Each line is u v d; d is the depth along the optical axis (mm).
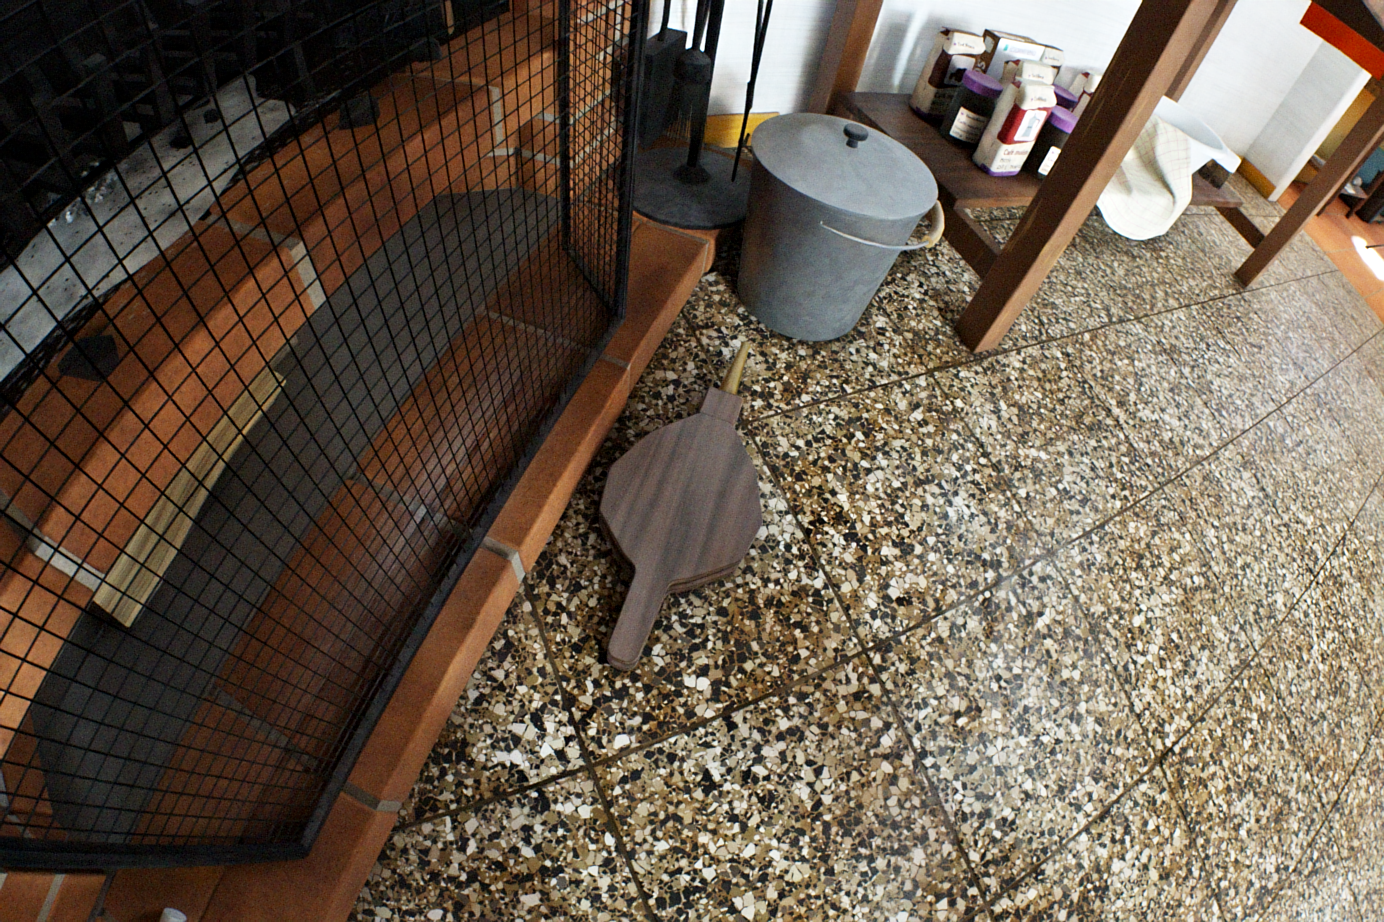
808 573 662
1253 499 814
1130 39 448
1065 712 606
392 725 471
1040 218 667
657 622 618
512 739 544
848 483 726
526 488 595
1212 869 510
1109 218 973
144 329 310
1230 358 1008
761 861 511
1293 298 1258
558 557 641
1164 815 547
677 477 656
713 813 530
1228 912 480
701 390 769
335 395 627
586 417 644
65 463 258
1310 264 1457
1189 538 751
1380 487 914
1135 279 1076
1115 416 851
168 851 238
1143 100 480
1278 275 1310
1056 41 1044
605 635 605
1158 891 500
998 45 822
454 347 673
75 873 310
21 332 295
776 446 740
